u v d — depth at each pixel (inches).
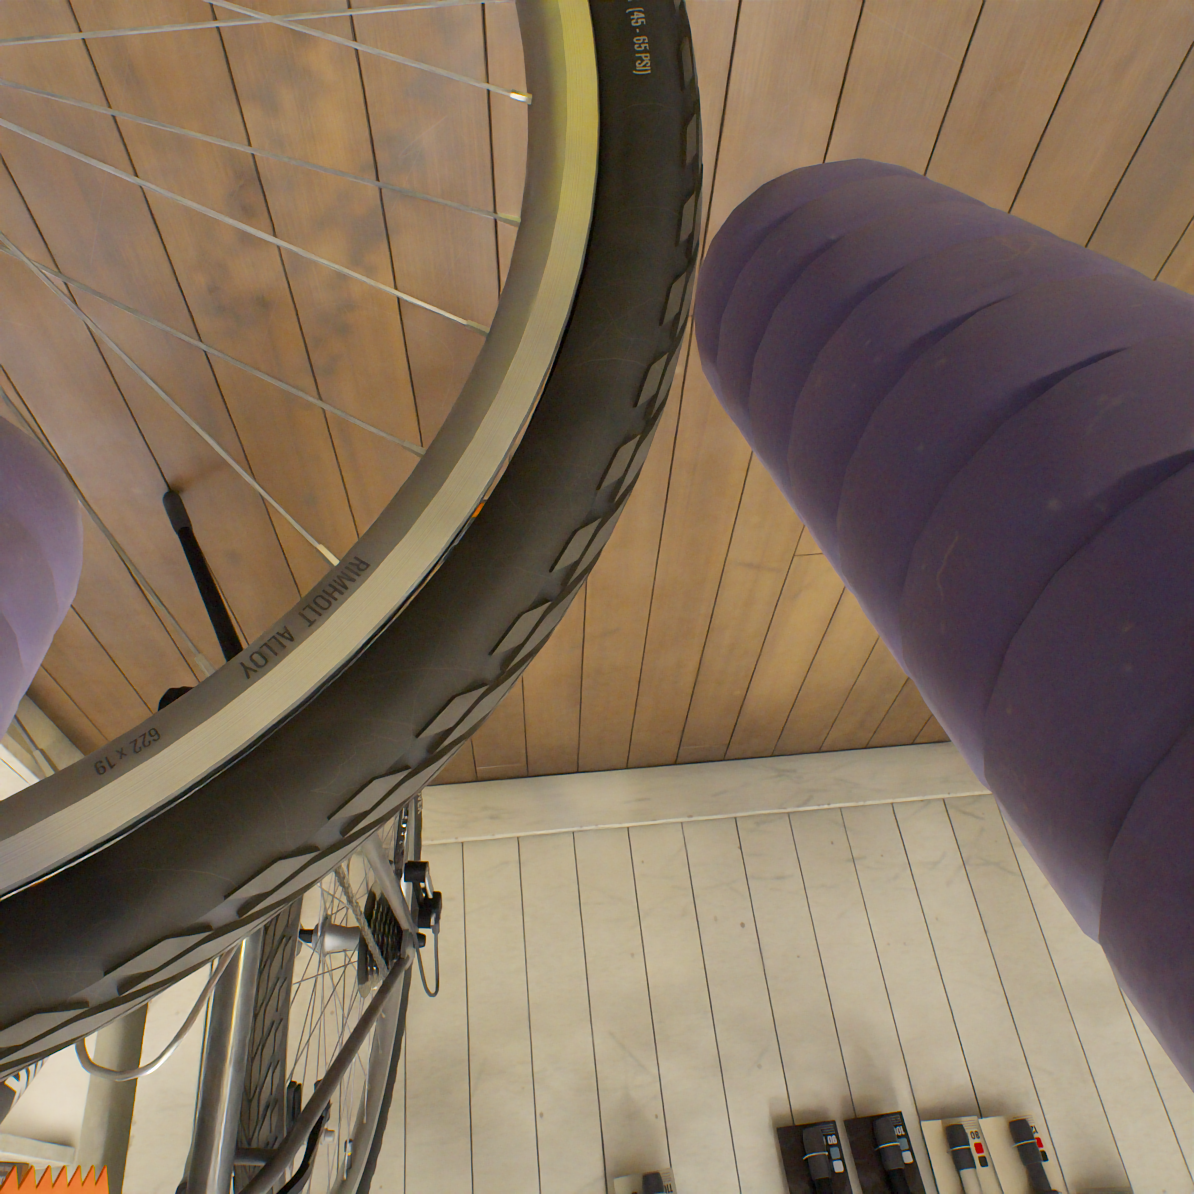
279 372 35.81
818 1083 58.94
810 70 28.56
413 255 32.28
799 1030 60.56
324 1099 35.06
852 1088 58.88
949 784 69.67
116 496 40.35
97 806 10.86
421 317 34.43
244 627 49.37
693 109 15.36
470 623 12.19
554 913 63.96
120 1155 59.02
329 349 35.18
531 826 66.66
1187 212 34.29
